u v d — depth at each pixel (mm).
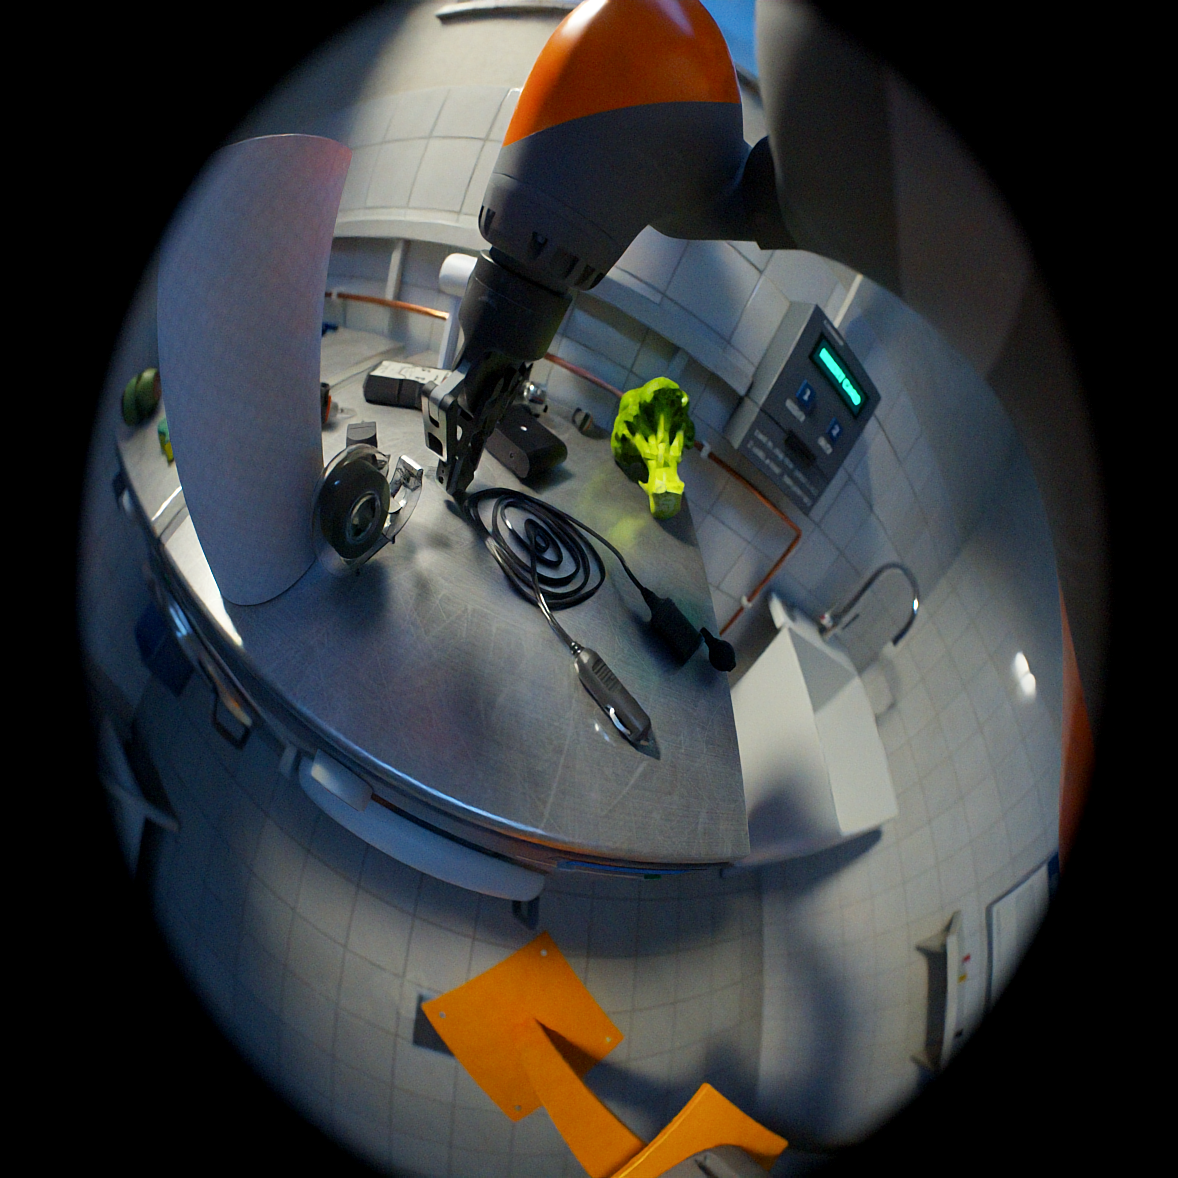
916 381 379
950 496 499
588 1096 178
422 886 638
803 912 778
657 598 282
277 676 109
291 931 279
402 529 219
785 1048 375
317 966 268
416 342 509
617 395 546
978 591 477
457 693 172
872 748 675
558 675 214
